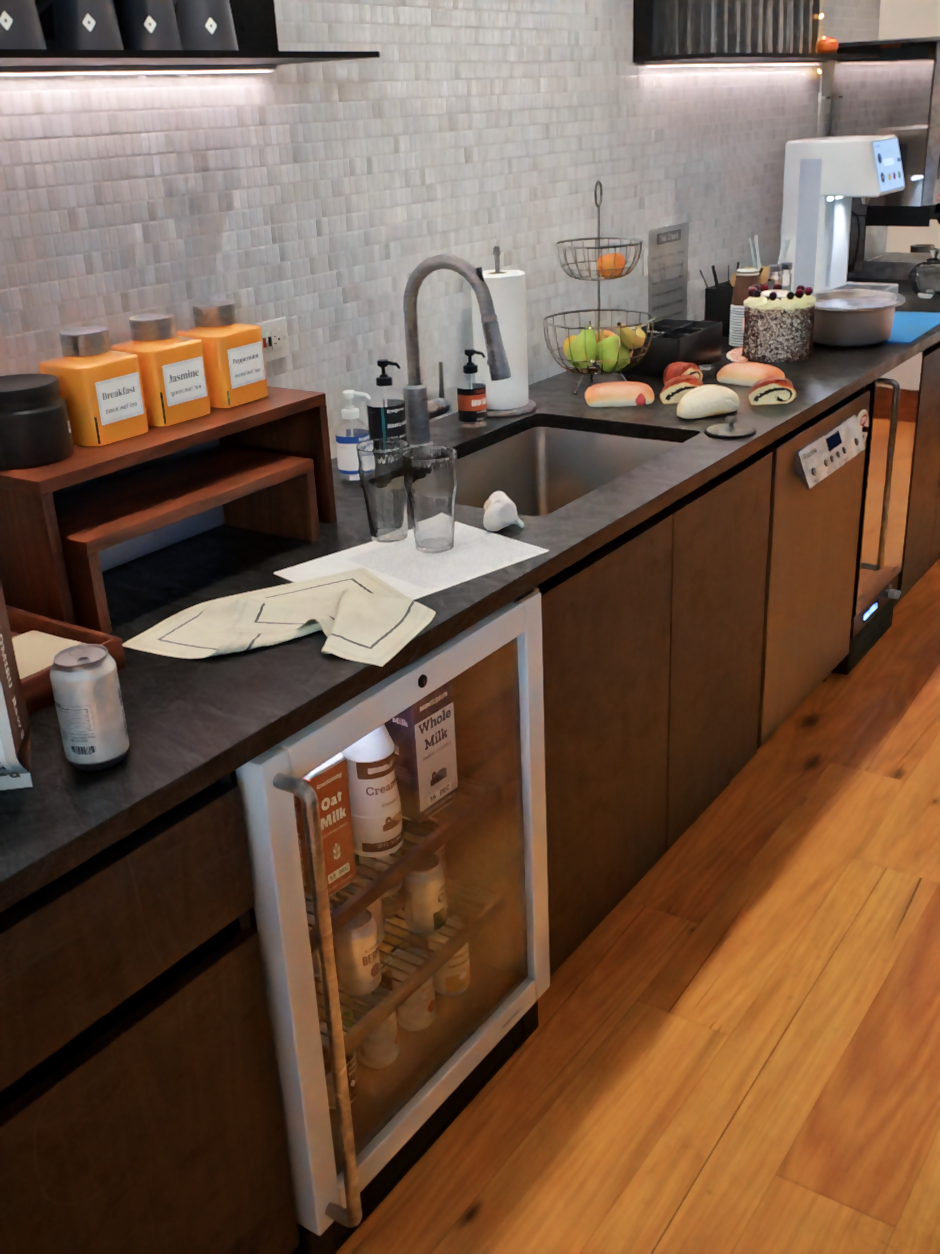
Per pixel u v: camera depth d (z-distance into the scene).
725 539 2.433
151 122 1.911
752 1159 1.888
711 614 2.446
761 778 2.927
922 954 2.312
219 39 1.783
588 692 2.063
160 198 1.953
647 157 3.221
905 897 2.476
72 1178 1.287
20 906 1.232
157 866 1.304
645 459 2.579
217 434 1.785
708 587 2.407
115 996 1.289
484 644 1.724
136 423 1.741
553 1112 1.992
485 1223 1.801
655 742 2.335
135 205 1.916
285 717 1.400
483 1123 1.978
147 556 1.923
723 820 2.766
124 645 1.599
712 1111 1.980
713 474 2.273
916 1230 1.758
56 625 1.574
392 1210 1.830
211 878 1.378
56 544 1.589
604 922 2.444
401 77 2.370
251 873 1.462
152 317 1.786
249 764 1.391
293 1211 1.634
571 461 2.682
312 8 2.145
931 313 3.589
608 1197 1.834
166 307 2.004
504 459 2.620
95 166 1.843
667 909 2.474
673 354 2.917
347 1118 1.564
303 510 1.939
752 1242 1.752
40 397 1.594
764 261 3.983
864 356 3.086
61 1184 1.276
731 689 2.617
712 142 3.515
